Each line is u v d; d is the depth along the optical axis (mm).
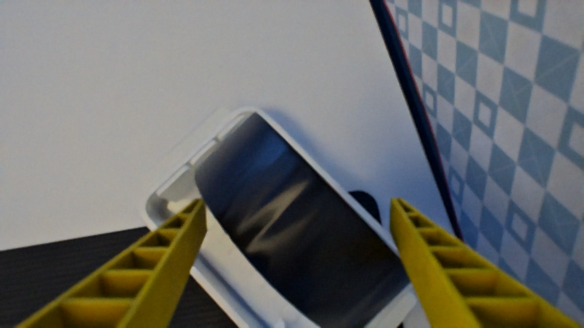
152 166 324
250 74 341
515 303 92
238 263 302
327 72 343
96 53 342
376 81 342
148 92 336
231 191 142
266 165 140
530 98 206
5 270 304
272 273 133
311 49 347
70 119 330
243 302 300
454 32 260
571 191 190
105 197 319
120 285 106
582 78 171
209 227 307
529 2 190
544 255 221
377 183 325
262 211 136
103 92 335
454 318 93
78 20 348
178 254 122
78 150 325
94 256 307
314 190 133
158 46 344
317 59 345
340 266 134
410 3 310
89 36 345
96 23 347
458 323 91
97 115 331
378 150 330
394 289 149
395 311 281
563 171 192
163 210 313
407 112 337
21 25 346
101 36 345
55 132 328
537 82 198
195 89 337
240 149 150
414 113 983
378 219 317
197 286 305
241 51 345
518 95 214
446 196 934
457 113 284
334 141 331
